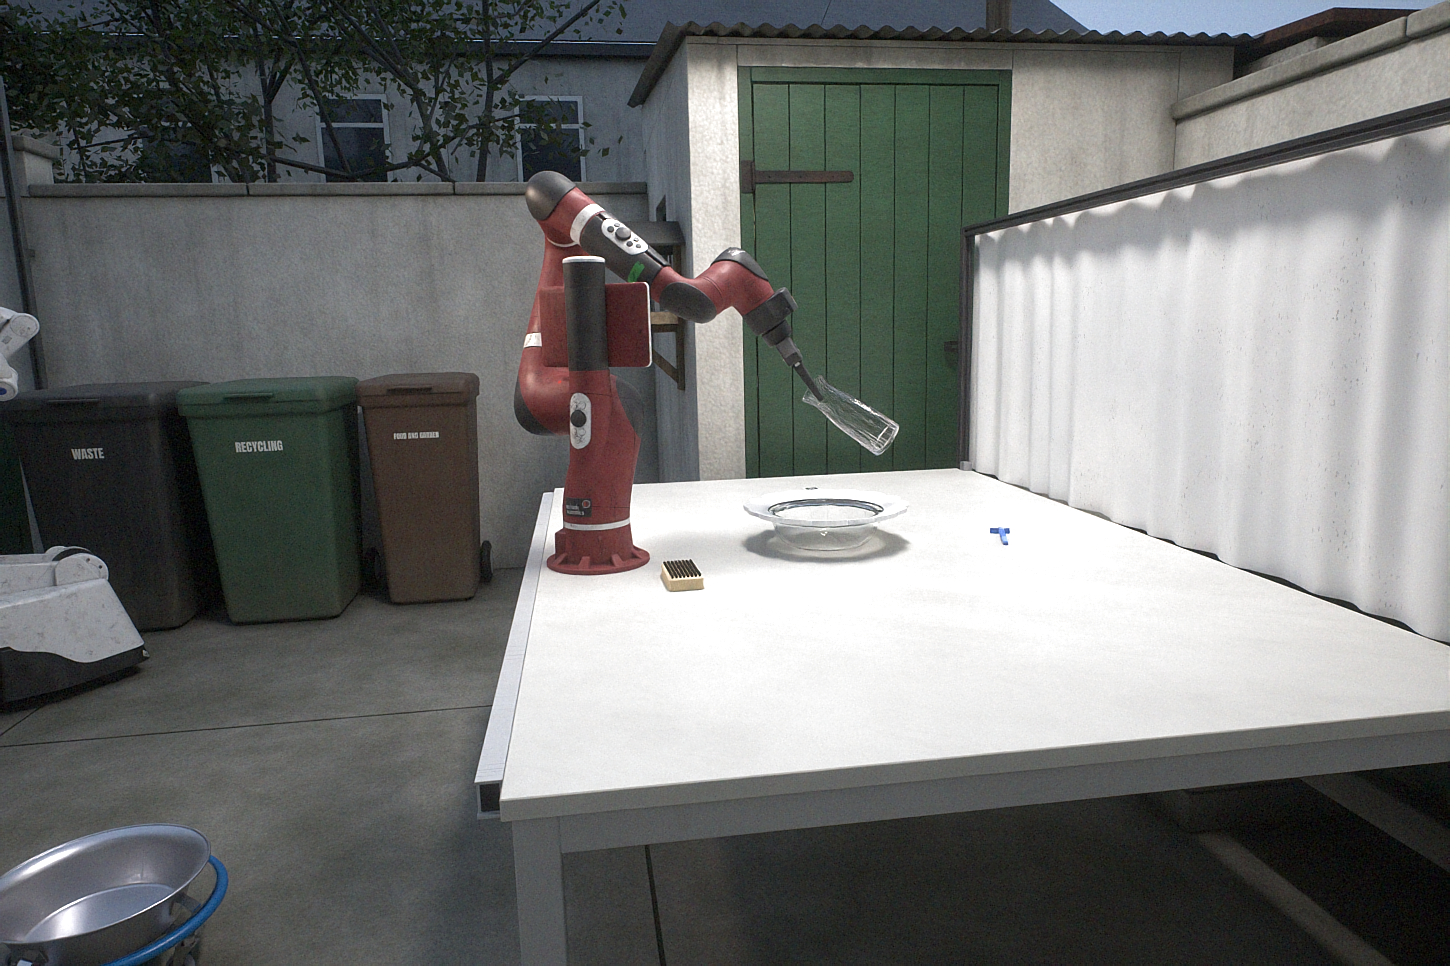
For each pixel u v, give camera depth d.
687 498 2.570
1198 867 2.051
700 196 2.959
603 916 1.935
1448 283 1.296
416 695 3.137
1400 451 1.396
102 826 2.345
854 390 3.143
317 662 3.478
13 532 4.398
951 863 2.090
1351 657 1.275
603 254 1.847
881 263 3.086
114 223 4.236
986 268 2.765
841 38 3.039
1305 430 1.572
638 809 0.984
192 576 4.012
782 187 2.996
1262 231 1.643
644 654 1.358
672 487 2.751
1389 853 2.084
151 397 3.634
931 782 1.029
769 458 3.138
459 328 4.541
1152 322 1.988
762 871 2.079
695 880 2.052
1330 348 1.505
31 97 5.976
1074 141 3.115
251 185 4.269
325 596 3.947
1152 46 3.102
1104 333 2.177
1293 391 1.603
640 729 1.106
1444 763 1.464
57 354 4.290
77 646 3.169
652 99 4.072
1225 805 2.187
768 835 2.224
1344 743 1.100
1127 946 1.801
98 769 2.657
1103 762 1.045
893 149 3.029
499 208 4.477
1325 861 2.061
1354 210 1.449
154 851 1.919
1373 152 1.414
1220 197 1.752
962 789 1.036
